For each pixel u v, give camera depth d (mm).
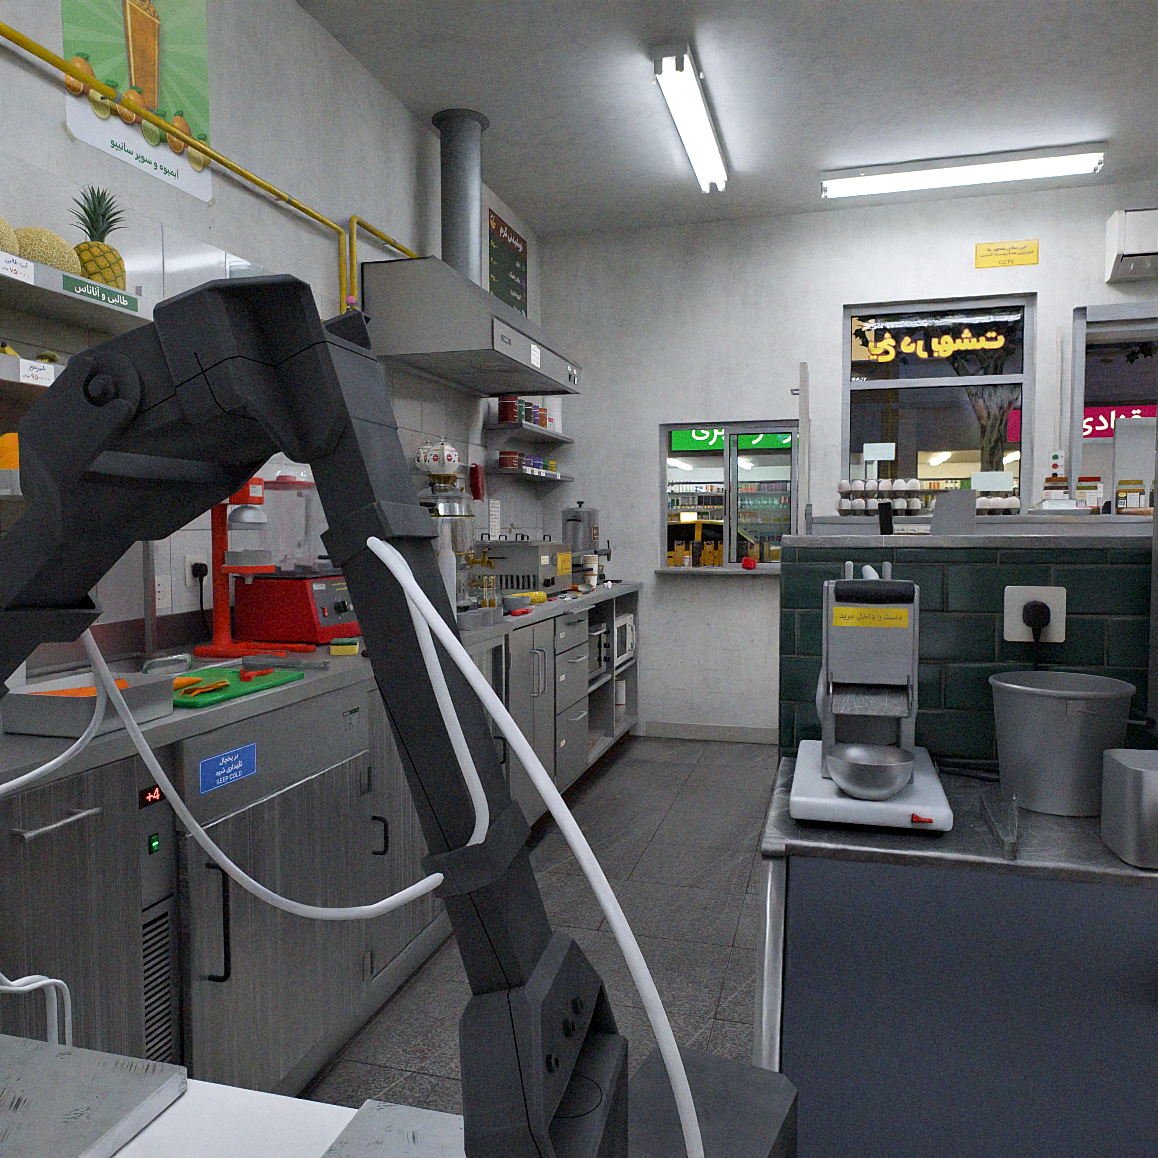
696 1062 504
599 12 3001
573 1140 311
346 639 2311
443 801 318
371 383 345
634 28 3098
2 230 1702
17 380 1651
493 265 4606
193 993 1557
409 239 3719
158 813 1505
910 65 3351
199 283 2497
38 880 1253
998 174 4168
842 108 3695
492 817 332
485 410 4526
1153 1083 914
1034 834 1112
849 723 1265
